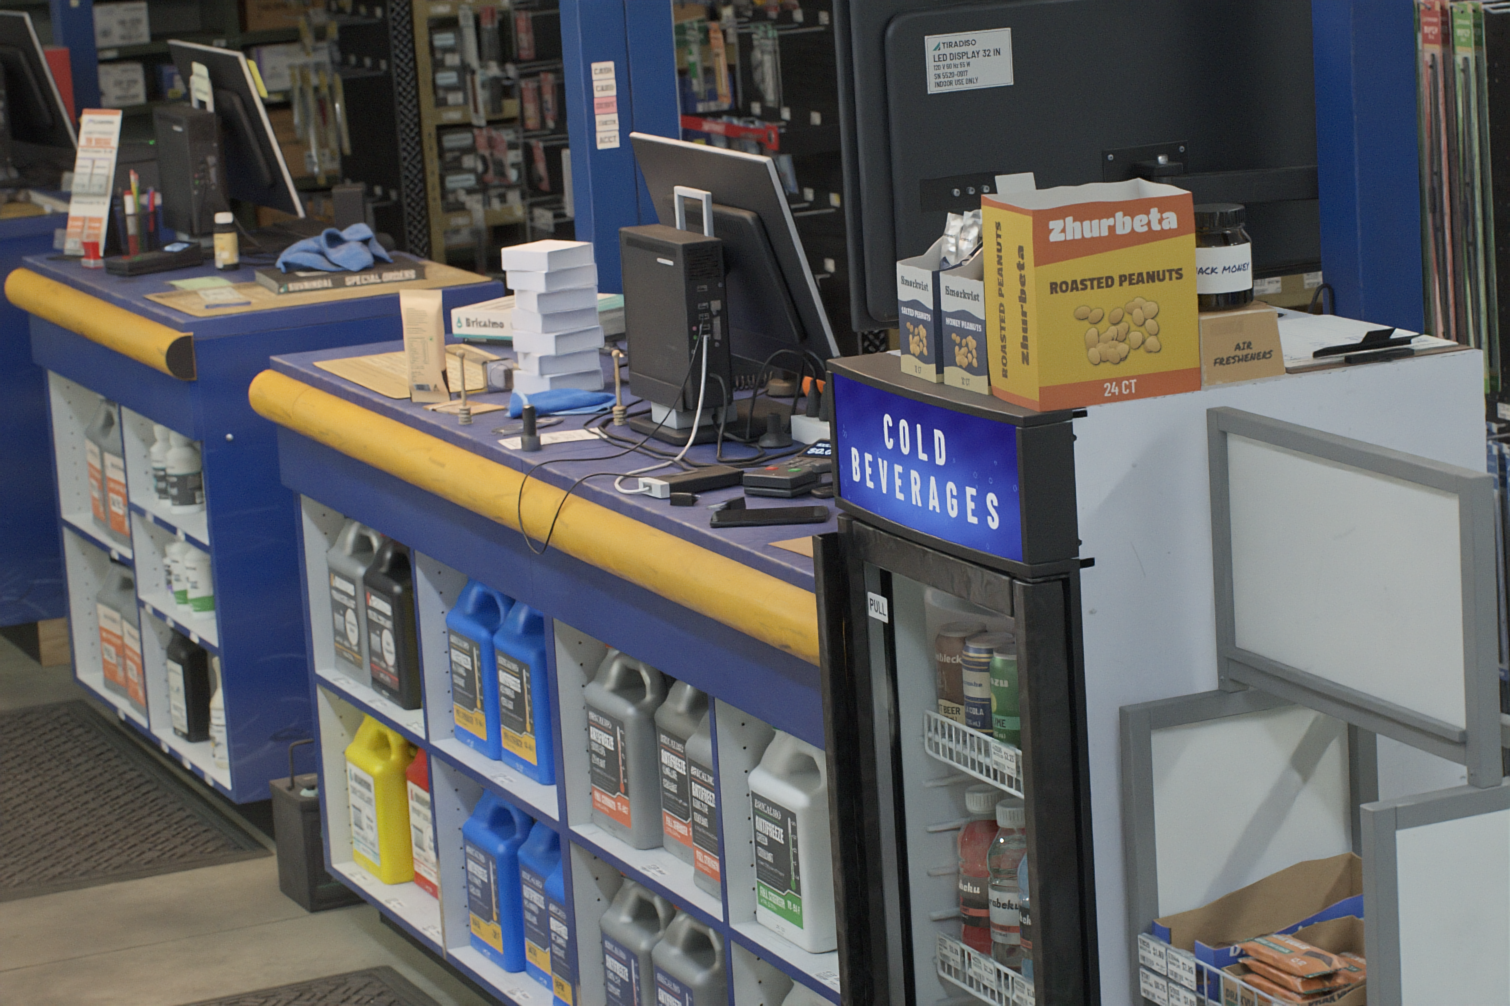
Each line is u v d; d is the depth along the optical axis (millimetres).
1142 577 4404
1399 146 4996
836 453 4764
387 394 6572
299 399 6826
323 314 7645
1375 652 4123
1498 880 3984
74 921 7411
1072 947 4437
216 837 7895
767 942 5437
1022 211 4319
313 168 13197
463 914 6673
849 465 4732
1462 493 3920
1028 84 5047
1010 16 5023
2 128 9899
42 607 9417
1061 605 4370
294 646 7716
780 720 5210
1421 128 6888
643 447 5969
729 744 5482
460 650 6520
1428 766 4589
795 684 5151
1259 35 5168
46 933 7348
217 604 7654
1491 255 6760
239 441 7615
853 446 4711
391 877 7050
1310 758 4463
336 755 7177
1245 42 5161
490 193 11113
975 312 4458
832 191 9407
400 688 6816
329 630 7138
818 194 9461
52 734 8779
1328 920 4307
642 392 6087
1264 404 4434
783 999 5571
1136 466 4381
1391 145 4991
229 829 7942
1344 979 4164
